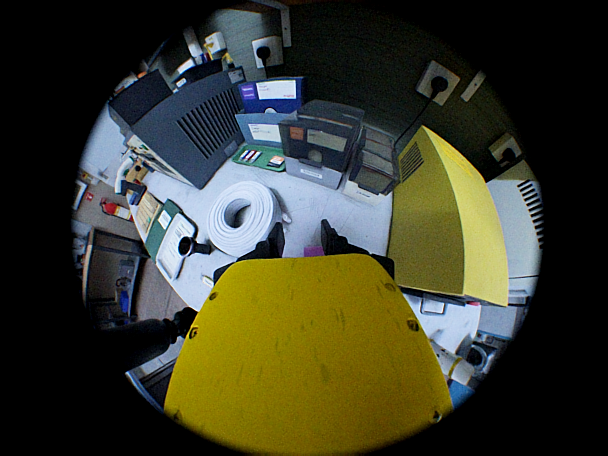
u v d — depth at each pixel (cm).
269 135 27.7
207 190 28.7
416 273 12.6
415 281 12.2
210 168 28.1
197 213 26.2
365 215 26.0
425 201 14.8
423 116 17.0
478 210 8.4
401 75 11.1
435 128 17.4
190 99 11.6
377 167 19.2
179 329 5.3
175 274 18.8
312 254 17.4
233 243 18.1
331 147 19.1
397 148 30.8
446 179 10.5
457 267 6.8
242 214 25.9
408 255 15.8
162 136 11.2
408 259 15.5
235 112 24.9
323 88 22.5
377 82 15.6
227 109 21.9
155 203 24.9
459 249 7.2
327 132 16.6
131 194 30.2
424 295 12.6
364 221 25.6
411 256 15.0
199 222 25.3
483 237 6.9
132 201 28.1
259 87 17.1
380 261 7.5
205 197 27.8
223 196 21.1
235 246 18.1
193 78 9.2
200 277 20.1
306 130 17.5
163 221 23.6
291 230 24.8
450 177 9.9
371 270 5.1
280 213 23.6
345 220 25.6
